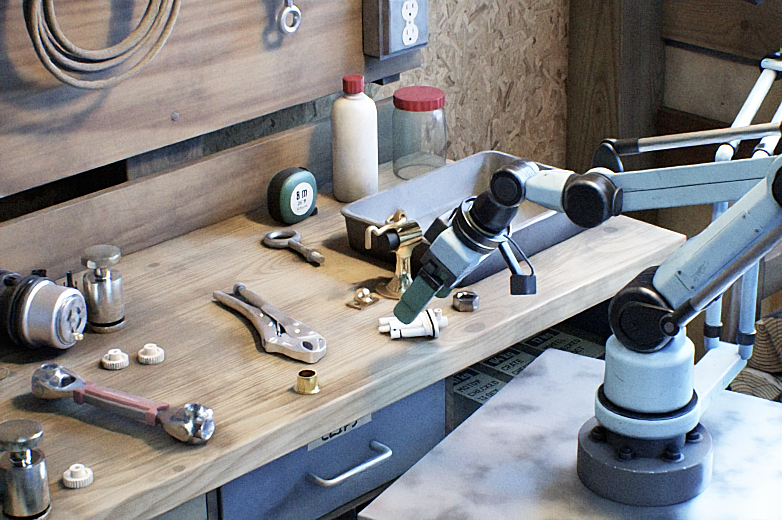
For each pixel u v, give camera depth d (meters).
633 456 1.999
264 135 2.825
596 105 3.314
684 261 1.908
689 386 1.990
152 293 2.361
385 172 2.776
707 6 3.210
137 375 2.138
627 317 1.947
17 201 2.516
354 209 2.488
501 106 3.229
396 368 2.145
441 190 2.618
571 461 2.090
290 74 2.615
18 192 2.323
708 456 2.009
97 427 2.018
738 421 2.174
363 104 2.603
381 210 2.529
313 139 2.686
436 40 3.055
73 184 2.580
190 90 2.486
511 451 2.115
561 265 2.426
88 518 1.843
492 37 3.159
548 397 2.241
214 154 2.567
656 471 1.976
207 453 1.959
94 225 2.428
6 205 2.504
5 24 2.237
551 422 2.180
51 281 2.210
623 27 3.218
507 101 3.237
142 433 2.004
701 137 1.925
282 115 2.841
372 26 2.677
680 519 1.966
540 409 2.212
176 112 2.478
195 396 2.085
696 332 3.484
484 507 1.998
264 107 2.596
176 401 2.074
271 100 2.602
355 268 2.428
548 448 2.120
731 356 2.141
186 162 2.538
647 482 1.980
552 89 3.323
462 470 2.076
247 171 2.606
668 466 1.984
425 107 2.688
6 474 1.797
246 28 2.529
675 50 3.322
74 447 1.976
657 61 3.322
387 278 2.386
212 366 2.158
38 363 2.173
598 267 2.418
